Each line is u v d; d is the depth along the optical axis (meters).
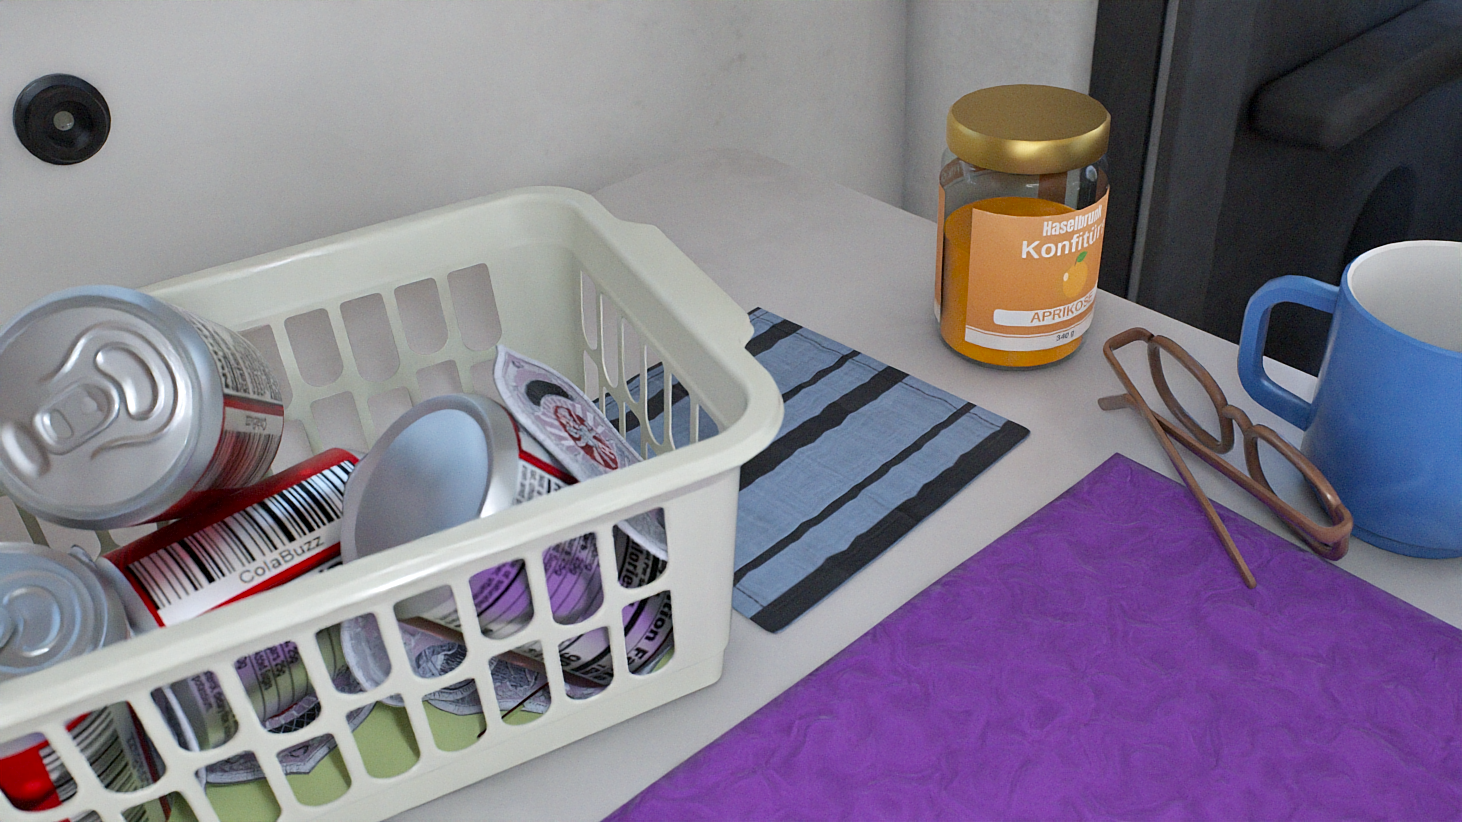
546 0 0.701
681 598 0.355
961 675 0.389
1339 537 0.386
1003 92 0.512
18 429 0.317
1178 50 0.736
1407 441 0.391
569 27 0.719
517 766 0.372
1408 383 0.381
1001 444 0.488
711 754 0.369
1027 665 0.390
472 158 0.712
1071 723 0.370
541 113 0.731
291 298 0.424
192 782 0.308
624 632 0.359
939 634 0.404
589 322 0.587
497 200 0.445
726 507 0.342
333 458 0.386
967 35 0.874
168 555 0.345
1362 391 0.398
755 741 0.372
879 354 0.549
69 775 0.295
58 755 0.288
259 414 0.372
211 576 0.343
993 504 0.459
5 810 0.284
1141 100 0.777
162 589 0.337
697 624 0.366
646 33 0.759
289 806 0.330
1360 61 0.924
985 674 0.388
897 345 0.554
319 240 0.428
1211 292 0.999
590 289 0.614
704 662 0.382
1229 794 0.345
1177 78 0.745
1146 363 0.530
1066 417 0.502
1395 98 0.904
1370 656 0.383
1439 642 0.386
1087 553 0.431
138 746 0.320
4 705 0.255
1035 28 0.827
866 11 0.881
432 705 0.389
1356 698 0.370
